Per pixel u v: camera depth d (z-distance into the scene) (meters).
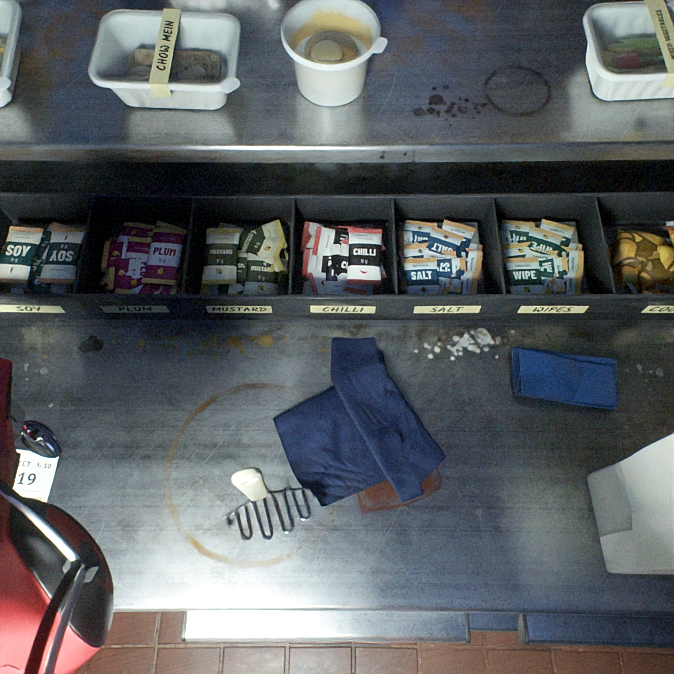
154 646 1.476
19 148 0.768
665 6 0.762
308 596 0.688
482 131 0.767
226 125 0.774
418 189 0.917
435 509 0.725
